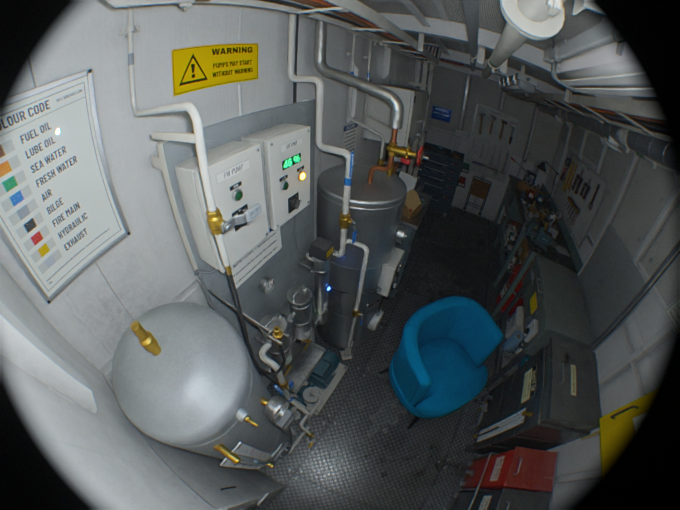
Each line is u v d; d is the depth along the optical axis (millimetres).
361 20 555
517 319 1686
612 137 651
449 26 773
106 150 381
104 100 316
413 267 2764
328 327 1650
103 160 377
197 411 369
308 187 823
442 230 3360
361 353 1949
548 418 633
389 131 1528
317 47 807
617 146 645
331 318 1566
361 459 1255
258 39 615
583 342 905
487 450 1033
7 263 186
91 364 424
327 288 1198
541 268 1447
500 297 2265
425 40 1420
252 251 837
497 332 1291
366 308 1480
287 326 1006
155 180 550
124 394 342
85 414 207
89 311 430
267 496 641
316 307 1295
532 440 756
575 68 260
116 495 110
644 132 267
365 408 1576
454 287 2536
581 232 1461
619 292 775
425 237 3210
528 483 559
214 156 497
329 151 885
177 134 333
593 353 805
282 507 921
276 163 637
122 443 246
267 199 692
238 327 901
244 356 515
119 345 441
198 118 294
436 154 3149
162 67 408
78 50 189
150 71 385
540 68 645
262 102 783
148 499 152
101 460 146
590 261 1246
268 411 531
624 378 507
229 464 424
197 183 448
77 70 213
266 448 692
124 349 412
